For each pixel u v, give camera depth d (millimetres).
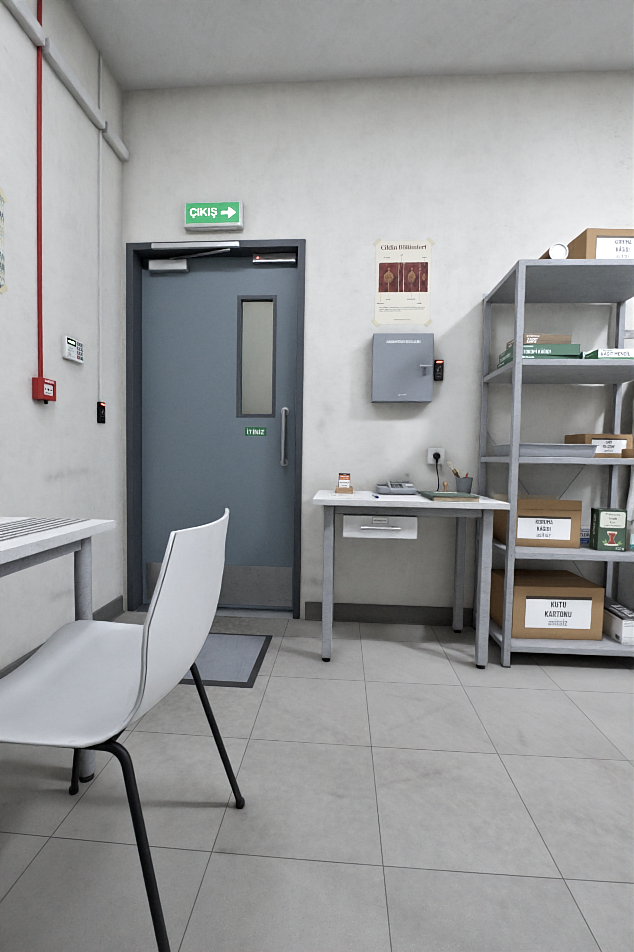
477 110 2212
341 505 1806
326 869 932
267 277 2433
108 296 2257
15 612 1649
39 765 1228
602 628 1928
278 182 2302
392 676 1779
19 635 1671
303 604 2405
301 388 2335
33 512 1738
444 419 2301
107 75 2186
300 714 1504
